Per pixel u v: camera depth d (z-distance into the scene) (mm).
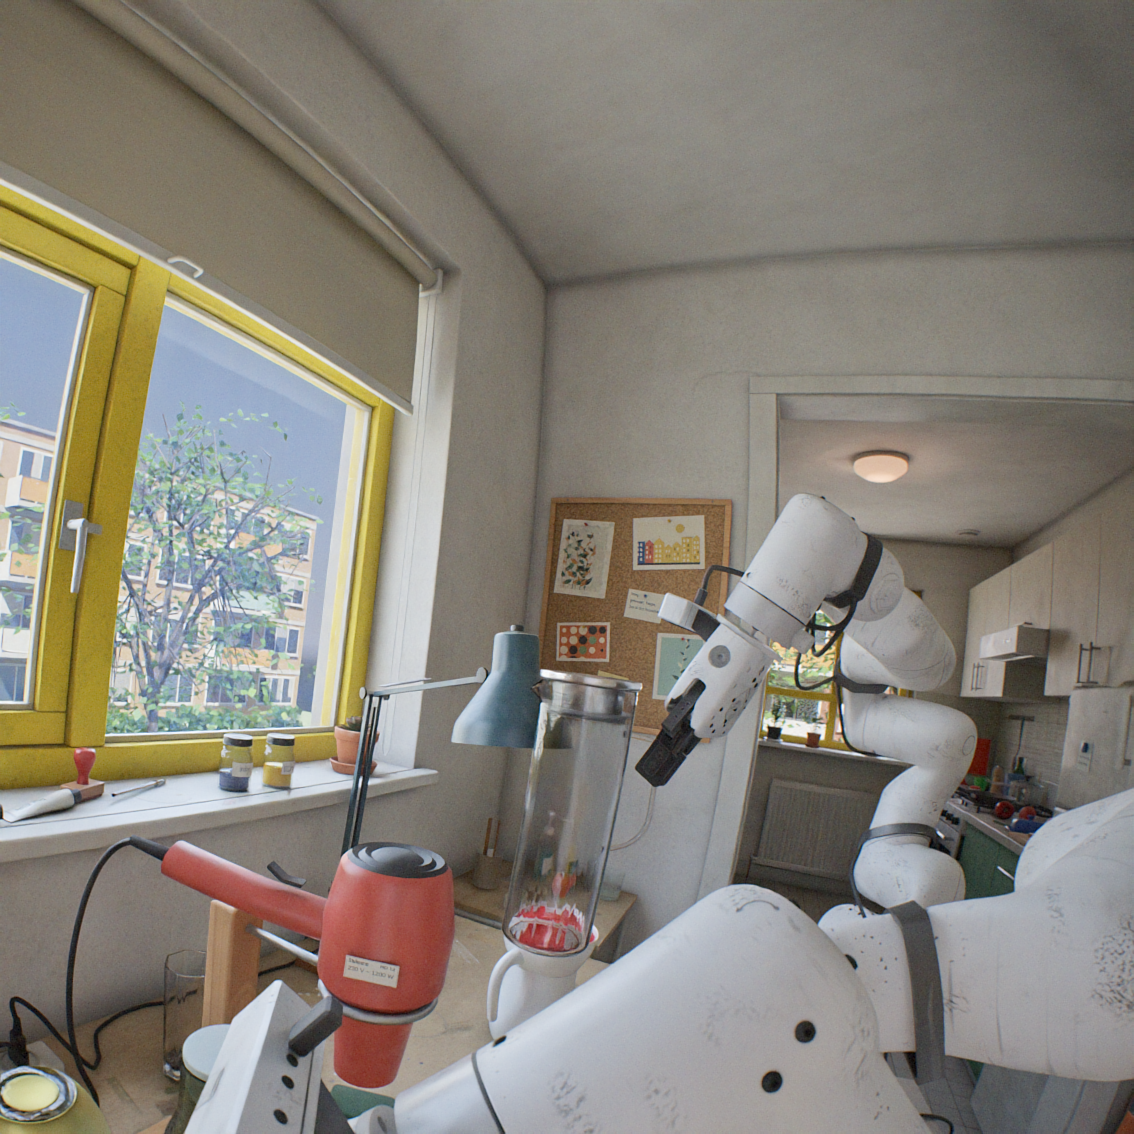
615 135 1094
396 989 401
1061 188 774
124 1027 771
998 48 590
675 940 163
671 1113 128
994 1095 1244
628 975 163
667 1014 144
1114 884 147
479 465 1487
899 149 869
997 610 2594
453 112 1124
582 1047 150
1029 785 2183
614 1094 136
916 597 556
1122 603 1390
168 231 833
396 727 1419
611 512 1647
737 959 144
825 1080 123
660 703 1553
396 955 399
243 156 917
